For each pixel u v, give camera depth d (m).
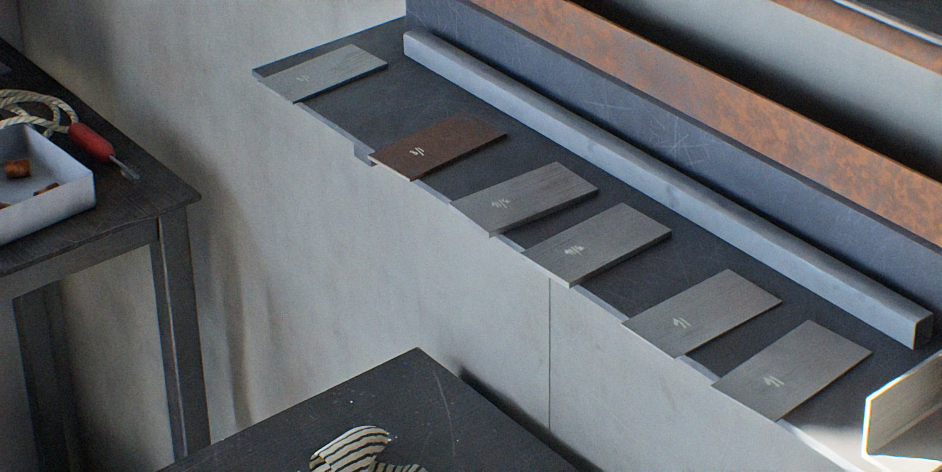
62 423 2.641
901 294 1.138
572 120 1.337
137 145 2.127
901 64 1.165
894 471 1.002
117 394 2.566
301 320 2.004
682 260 1.203
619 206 1.256
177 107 2.104
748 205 1.233
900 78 1.169
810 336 1.120
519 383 1.666
